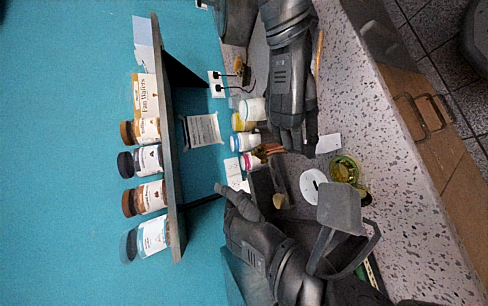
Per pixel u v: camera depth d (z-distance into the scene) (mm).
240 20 538
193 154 708
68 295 432
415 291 263
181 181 651
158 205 459
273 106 199
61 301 424
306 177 453
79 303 437
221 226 670
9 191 440
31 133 495
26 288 406
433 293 242
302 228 432
